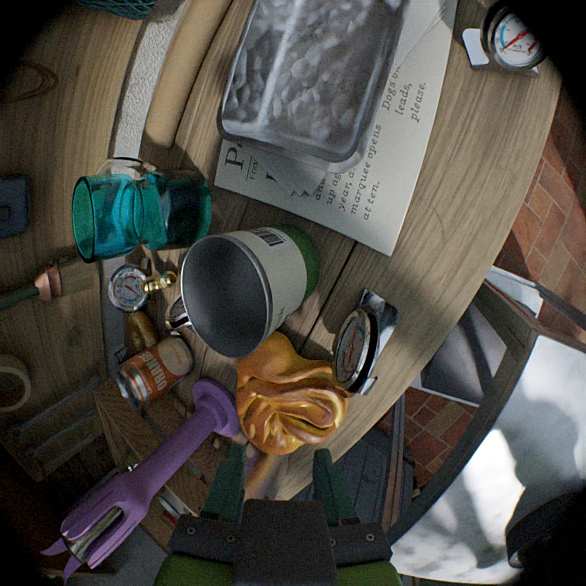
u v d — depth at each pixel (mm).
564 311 421
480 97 116
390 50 101
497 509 197
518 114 103
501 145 121
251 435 271
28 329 244
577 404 124
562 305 439
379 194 176
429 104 135
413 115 144
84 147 222
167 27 215
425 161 158
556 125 426
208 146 242
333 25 136
